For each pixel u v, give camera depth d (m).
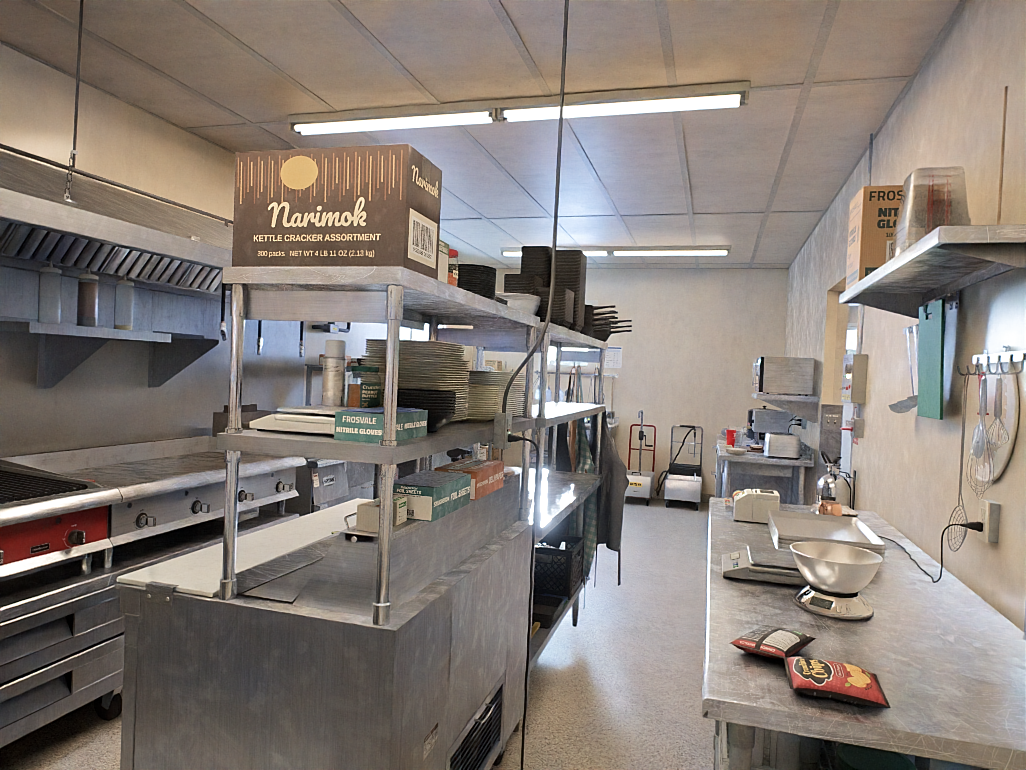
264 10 2.661
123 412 3.758
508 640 2.323
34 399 3.262
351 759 1.493
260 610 1.558
